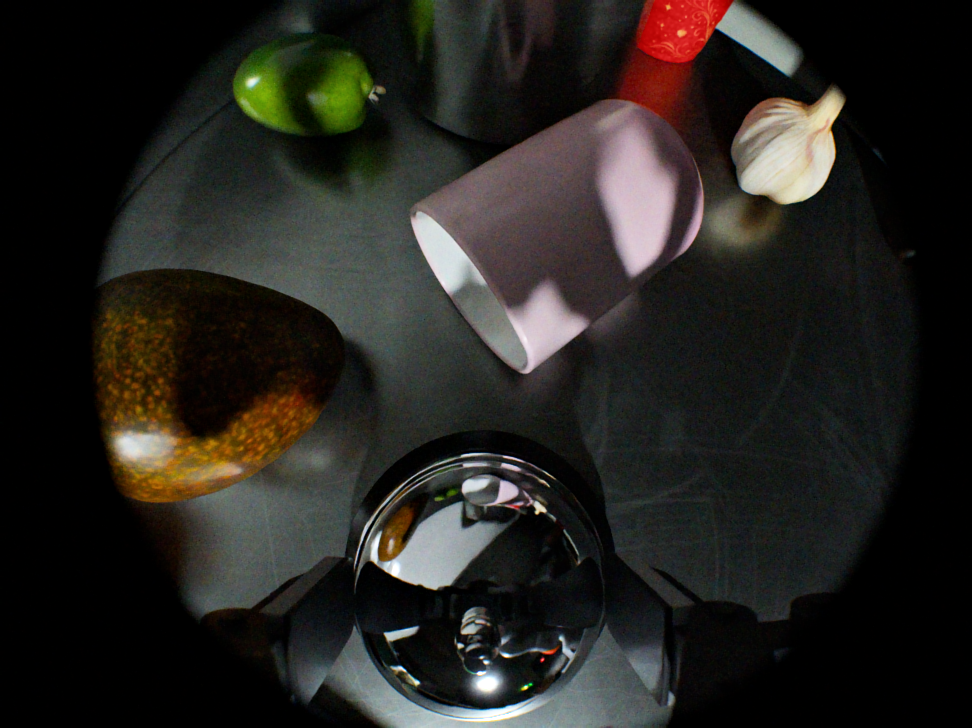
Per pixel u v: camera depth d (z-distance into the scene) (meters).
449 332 0.152
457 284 0.149
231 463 0.091
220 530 0.125
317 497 0.131
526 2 0.110
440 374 0.147
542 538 0.089
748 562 0.133
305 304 0.122
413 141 0.178
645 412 0.147
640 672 0.070
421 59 0.144
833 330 0.163
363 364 0.146
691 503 0.138
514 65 0.134
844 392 0.155
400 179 0.171
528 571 0.083
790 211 0.181
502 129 0.166
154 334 0.077
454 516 0.090
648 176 0.101
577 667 0.085
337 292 0.154
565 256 0.095
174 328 0.080
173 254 0.155
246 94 0.140
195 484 0.087
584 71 0.142
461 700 0.075
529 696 0.078
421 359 0.148
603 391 0.149
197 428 0.081
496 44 0.126
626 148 0.101
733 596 0.129
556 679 0.080
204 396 0.082
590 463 0.141
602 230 0.098
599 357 0.153
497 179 0.098
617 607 0.087
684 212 0.110
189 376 0.080
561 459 0.131
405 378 0.146
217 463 0.088
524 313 0.093
